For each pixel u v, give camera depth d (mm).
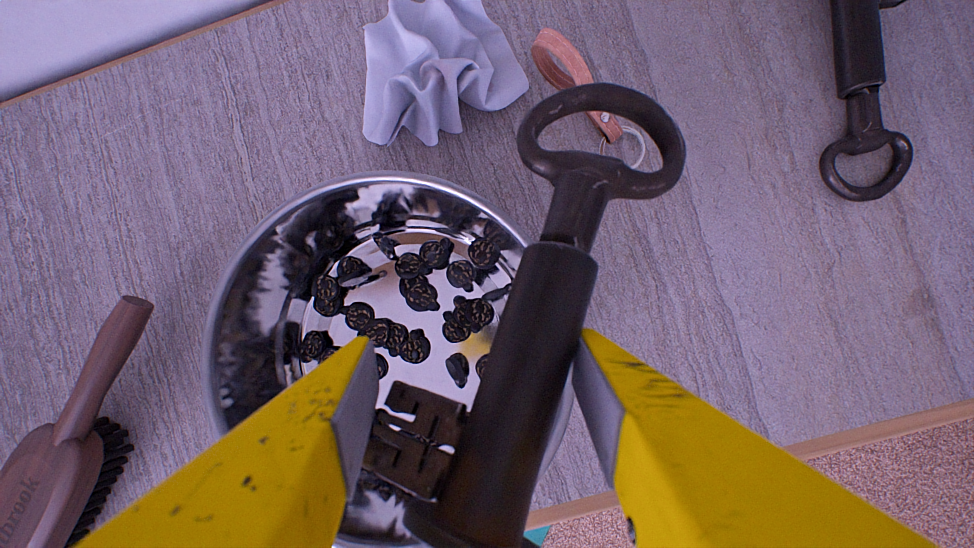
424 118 277
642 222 276
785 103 269
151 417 303
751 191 270
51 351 312
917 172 261
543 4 285
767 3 272
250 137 302
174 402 302
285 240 239
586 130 280
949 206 259
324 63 299
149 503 61
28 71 322
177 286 304
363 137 294
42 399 311
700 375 270
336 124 296
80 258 312
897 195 262
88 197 312
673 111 276
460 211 234
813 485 61
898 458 1007
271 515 59
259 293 246
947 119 260
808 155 267
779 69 270
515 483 94
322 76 298
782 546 53
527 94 285
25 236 316
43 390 312
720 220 271
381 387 282
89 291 310
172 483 65
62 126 316
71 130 315
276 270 250
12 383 314
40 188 316
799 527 55
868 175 264
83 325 310
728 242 270
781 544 53
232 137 303
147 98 310
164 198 307
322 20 300
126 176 310
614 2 281
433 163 289
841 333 263
